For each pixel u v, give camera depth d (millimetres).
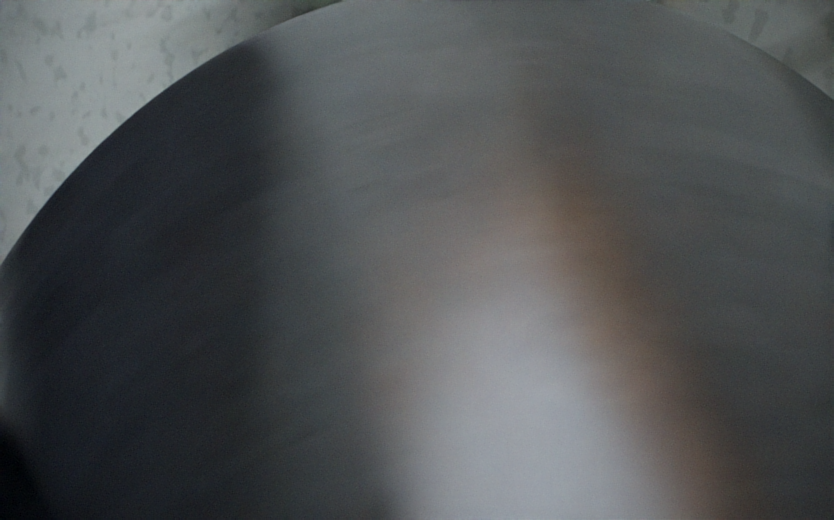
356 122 114
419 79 118
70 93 254
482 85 115
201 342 97
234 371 92
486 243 95
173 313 102
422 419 81
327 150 111
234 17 240
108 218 122
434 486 77
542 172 102
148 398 95
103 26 251
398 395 84
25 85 257
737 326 86
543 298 89
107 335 106
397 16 130
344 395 85
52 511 93
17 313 123
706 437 77
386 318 90
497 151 105
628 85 116
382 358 87
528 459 77
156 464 89
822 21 205
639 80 117
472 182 102
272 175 111
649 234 95
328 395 86
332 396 86
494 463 77
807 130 119
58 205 134
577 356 83
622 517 72
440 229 97
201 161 119
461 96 114
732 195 101
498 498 75
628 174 102
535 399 81
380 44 125
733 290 89
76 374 105
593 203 98
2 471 104
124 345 103
